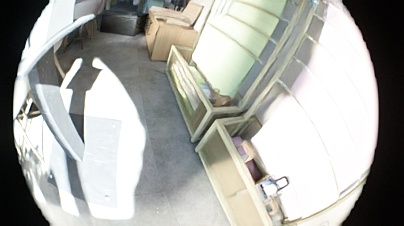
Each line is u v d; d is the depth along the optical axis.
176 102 1.056
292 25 0.377
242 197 0.522
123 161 0.621
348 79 0.189
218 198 0.632
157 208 0.523
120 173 0.571
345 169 0.183
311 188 0.334
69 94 0.693
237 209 0.516
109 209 0.411
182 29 1.190
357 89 0.150
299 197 0.381
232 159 0.560
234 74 0.760
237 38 0.720
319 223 0.227
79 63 0.938
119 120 0.756
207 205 0.614
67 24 0.131
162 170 0.676
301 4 0.273
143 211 0.485
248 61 0.675
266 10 0.475
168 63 1.180
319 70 0.332
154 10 1.098
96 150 0.572
